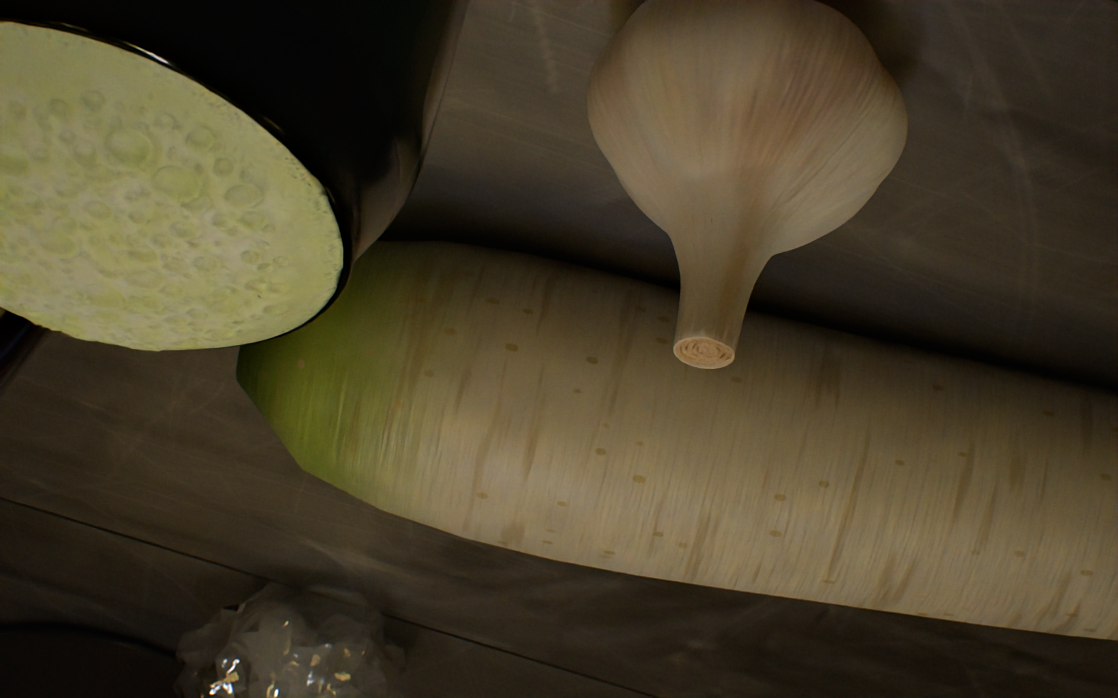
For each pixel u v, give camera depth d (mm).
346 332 463
